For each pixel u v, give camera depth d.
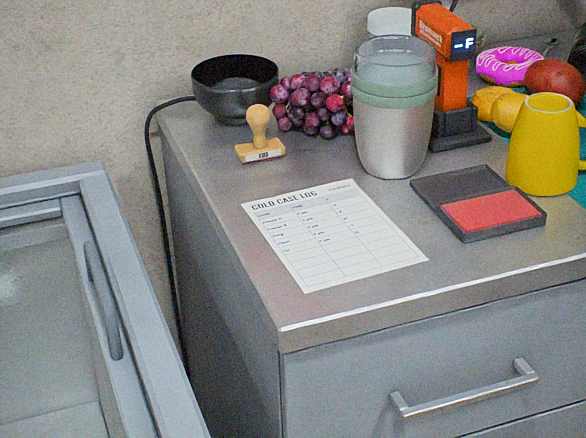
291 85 1.300
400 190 1.185
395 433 1.109
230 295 1.188
